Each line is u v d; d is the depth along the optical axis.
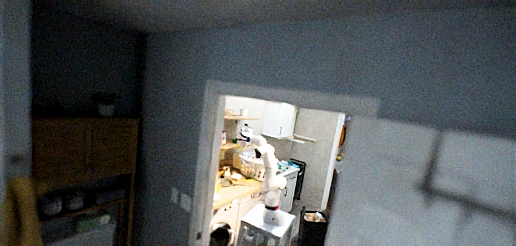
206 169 1.520
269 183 1.893
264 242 3.183
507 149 0.582
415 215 0.731
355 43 0.931
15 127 0.952
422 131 0.718
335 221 0.937
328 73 1.000
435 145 0.691
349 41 0.944
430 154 0.699
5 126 0.928
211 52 1.433
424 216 0.713
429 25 0.788
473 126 0.730
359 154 0.866
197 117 1.534
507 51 0.681
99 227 1.834
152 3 1.134
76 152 1.559
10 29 0.887
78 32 1.626
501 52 0.688
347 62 0.952
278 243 1.799
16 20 0.895
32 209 0.975
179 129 1.657
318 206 4.556
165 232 1.811
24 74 0.943
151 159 1.900
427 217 0.707
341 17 0.957
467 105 0.737
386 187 0.796
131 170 1.894
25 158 0.996
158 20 1.427
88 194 1.721
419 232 0.721
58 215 1.577
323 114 4.434
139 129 2.003
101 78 1.796
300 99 1.072
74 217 1.781
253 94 1.231
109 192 1.844
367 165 0.843
